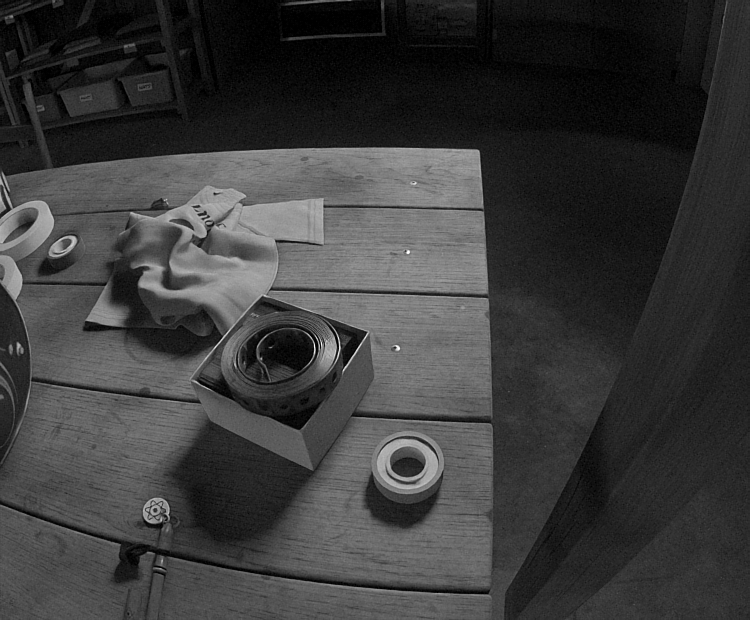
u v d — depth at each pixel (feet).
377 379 1.521
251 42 11.058
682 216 1.011
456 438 1.376
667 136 7.753
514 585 2.790
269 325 1.359
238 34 10.262
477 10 9.005
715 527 3.558
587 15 8.740
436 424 1.409
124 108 8.731
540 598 2.211
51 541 1.178
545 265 5.751
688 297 0.984
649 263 5.698
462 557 1.155
